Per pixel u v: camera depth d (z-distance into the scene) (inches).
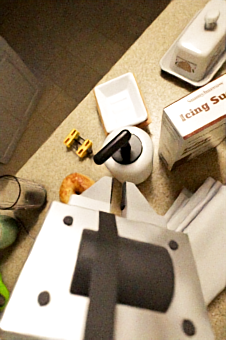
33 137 62.39
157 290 3.09
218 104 8.34
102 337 2.33
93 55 62.78
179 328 3.10
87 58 63.16
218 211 10.75
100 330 2.37
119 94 16.01
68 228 3.98
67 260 3.48
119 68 17.55
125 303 3.12
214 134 9.99
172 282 3.15
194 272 3.92
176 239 4.43
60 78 64.37
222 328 11.93
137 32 60.21
